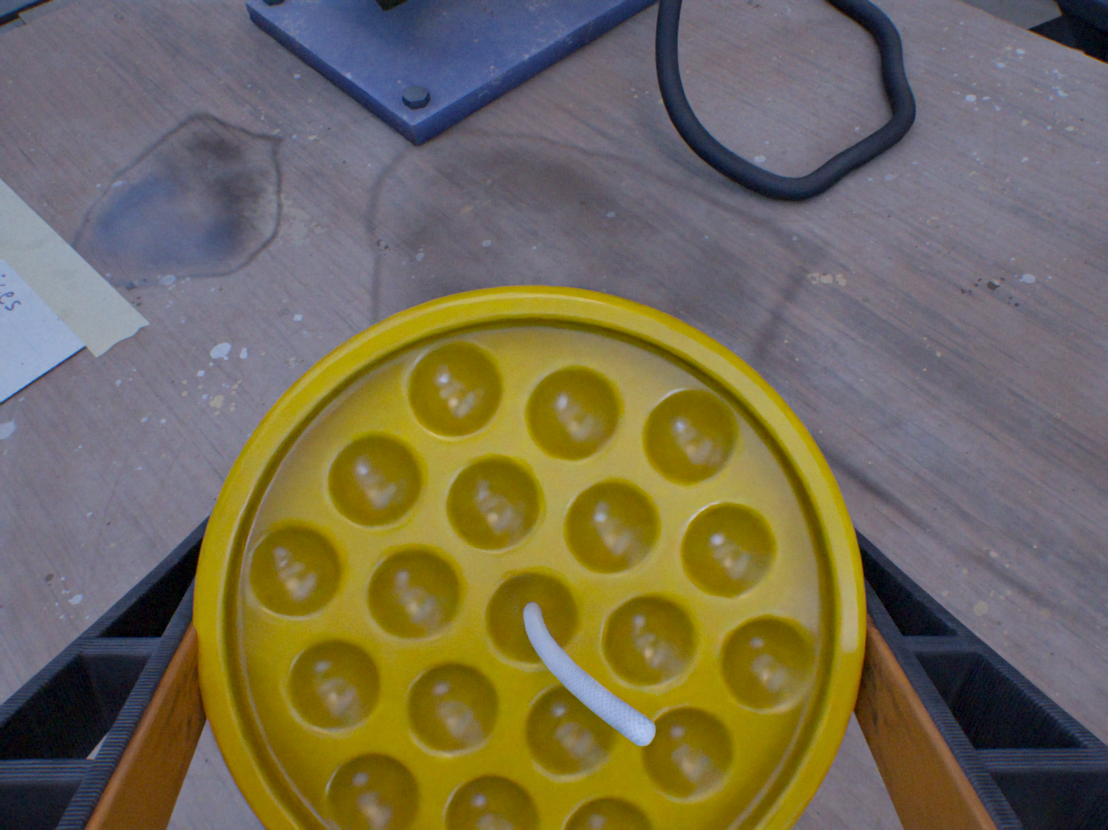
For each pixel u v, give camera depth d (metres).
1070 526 0.234
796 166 0.323
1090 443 0.249
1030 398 0.259
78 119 0.359
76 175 0.339
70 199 0.331
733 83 0.354
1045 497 0.240
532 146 0.336
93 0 0.413
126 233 0.318
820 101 0.344
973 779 0.065
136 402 0.273
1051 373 0.263
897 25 0.372
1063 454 0.247
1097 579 0.225
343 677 0.084
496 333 0.080
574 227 0.309
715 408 0.082
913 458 0.249
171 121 0.356
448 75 0.346
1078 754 0.068
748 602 0.081
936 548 0.232
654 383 0.081
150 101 0.364
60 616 0.232
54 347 0.286
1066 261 0.289
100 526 0.248
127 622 0.080
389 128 0.347
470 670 0.082
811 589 0.082
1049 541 0.232
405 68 0.350
